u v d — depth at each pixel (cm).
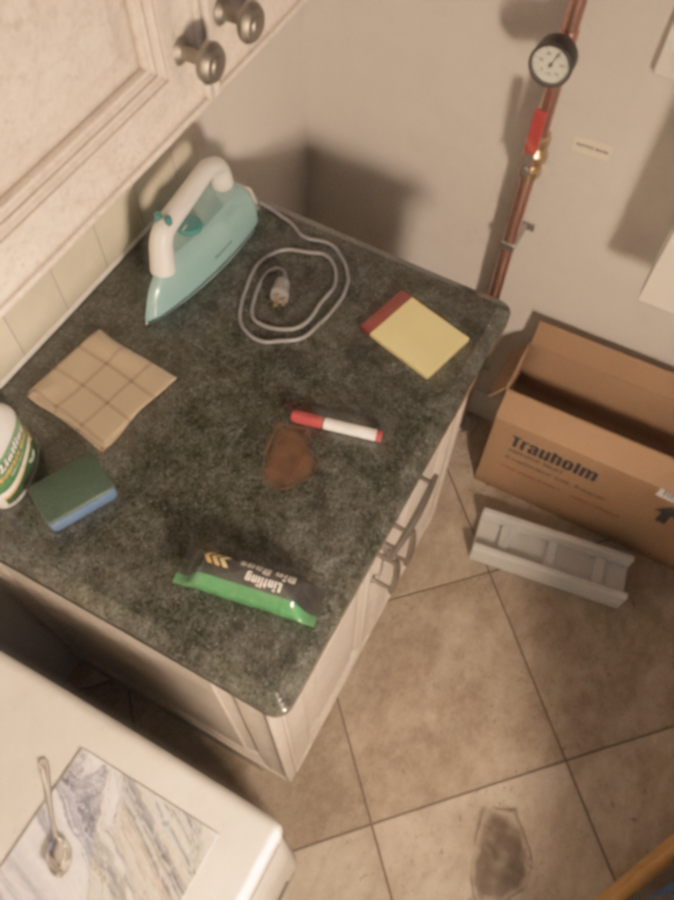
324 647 101.9
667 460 169.0
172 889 91.7
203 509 108.7
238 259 131.3
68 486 106.4
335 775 177.2
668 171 140.2
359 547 106.6
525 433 186.4
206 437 114.4
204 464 112.2
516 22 132.8
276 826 95.7
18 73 52.1
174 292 123.4
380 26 145.8
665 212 146.7
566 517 207.8
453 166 162.0
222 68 65.9
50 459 112.0
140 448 113.2
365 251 133.0
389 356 122.4
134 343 122.3
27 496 109.1
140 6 59.9
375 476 111.9
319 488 110.8
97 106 61.6
